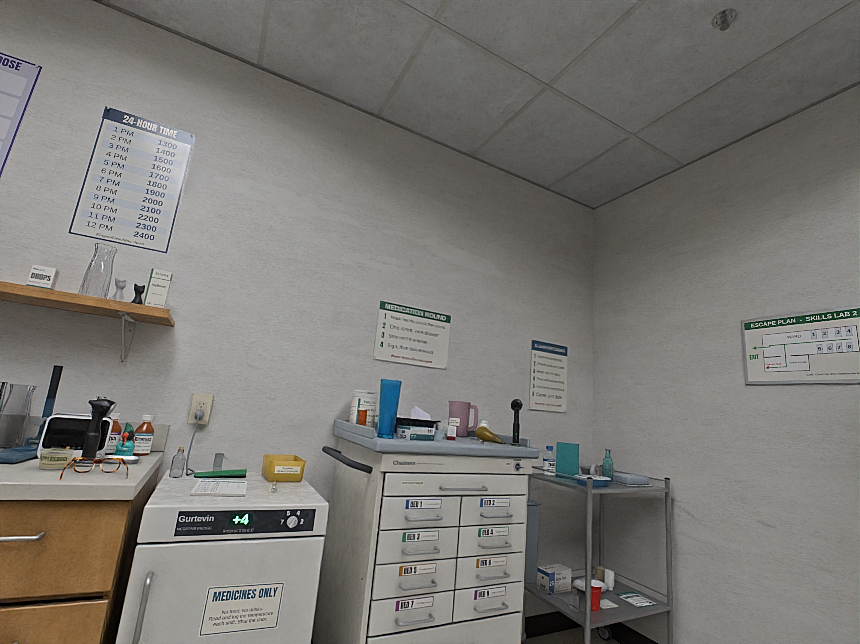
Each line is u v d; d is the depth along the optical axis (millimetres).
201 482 1299
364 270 2048
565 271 2720
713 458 1960
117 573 1000
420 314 2151
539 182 2682
